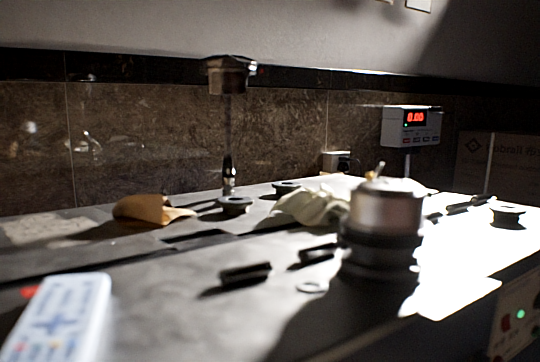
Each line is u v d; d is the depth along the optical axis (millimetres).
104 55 1003
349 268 459
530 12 2316
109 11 1015
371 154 1691
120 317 379
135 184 1130
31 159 964
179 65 1123
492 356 599
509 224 691
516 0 2194
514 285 587
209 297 423
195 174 1233
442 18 1826
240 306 406
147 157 1134
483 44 2074
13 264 494
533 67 2469
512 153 1758
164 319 378
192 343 341
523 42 2331
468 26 1962
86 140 1030
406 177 1705
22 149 948
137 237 602
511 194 1787
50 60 935
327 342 346
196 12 1150
